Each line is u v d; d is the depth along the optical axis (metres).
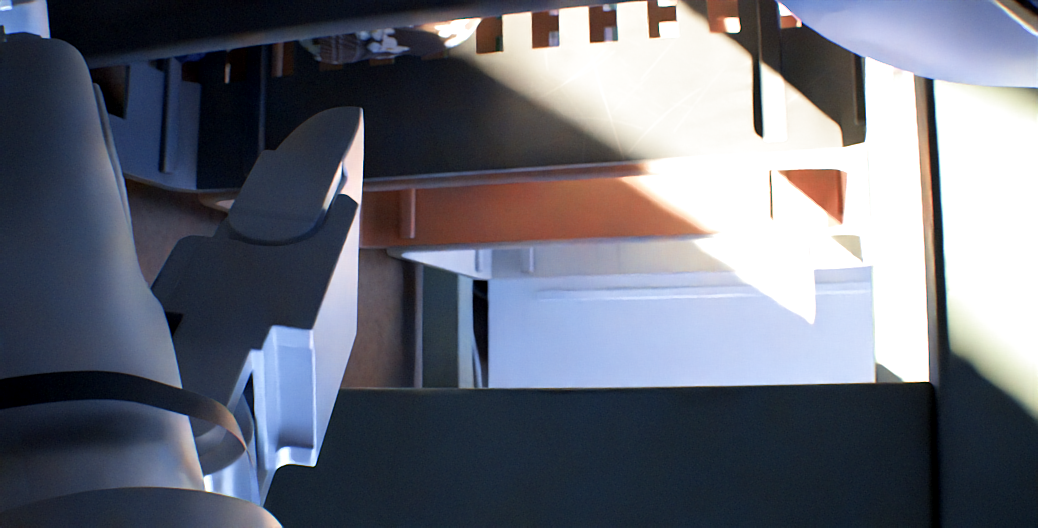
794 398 0.266
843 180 0.758
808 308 1.277
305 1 0.378
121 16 0.412
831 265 1.113
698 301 1.311
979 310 0.248
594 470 0.278
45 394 0.107
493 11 0.363
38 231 0.123
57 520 0.097
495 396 0.288
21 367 0.114
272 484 0.303
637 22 0.607
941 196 0.253
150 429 0.116
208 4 0.400
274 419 0.160
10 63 0.143
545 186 0.912
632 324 1.327
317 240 0.170
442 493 0.289
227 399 0.139
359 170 0.204
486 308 1.563
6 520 0.097
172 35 0.394
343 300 0.176
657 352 1.316
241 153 0.673
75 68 0.148
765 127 0.575
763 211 0.863
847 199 0.719
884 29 0.123
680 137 0.593
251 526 0.107
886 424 0.259
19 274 0.119
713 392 0.272
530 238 0.911
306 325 0.153
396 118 0.644
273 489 0.303
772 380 1.278
